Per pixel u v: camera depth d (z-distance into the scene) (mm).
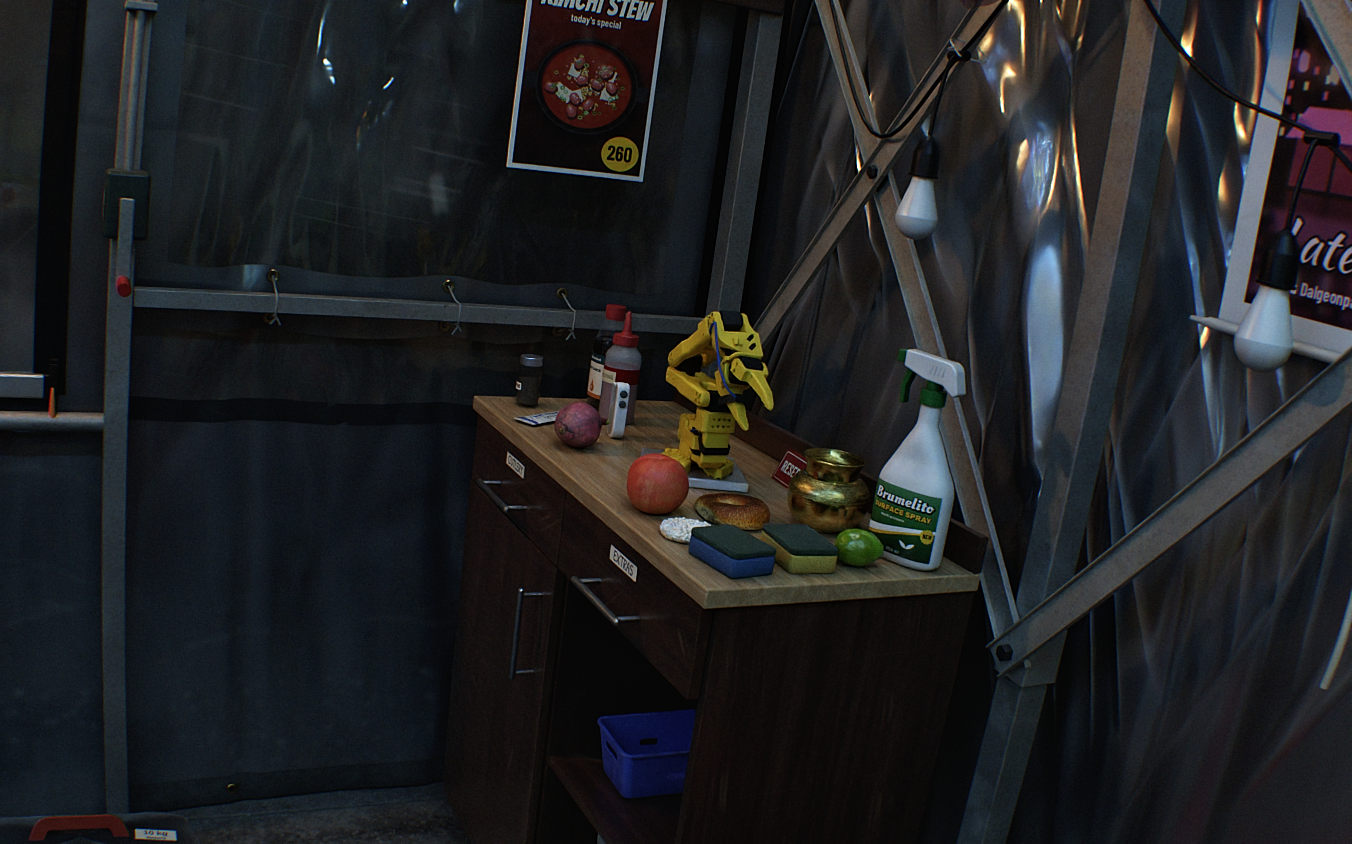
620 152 2088
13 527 1937
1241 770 1630
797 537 1501
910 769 1609
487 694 2074
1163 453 1803
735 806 1491
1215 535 1710
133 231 1779
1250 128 1654
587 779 1812
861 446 4529
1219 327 1353
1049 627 1503
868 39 4081
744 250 2311
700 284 4055
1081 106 1959
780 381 4295
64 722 2056
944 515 1517
